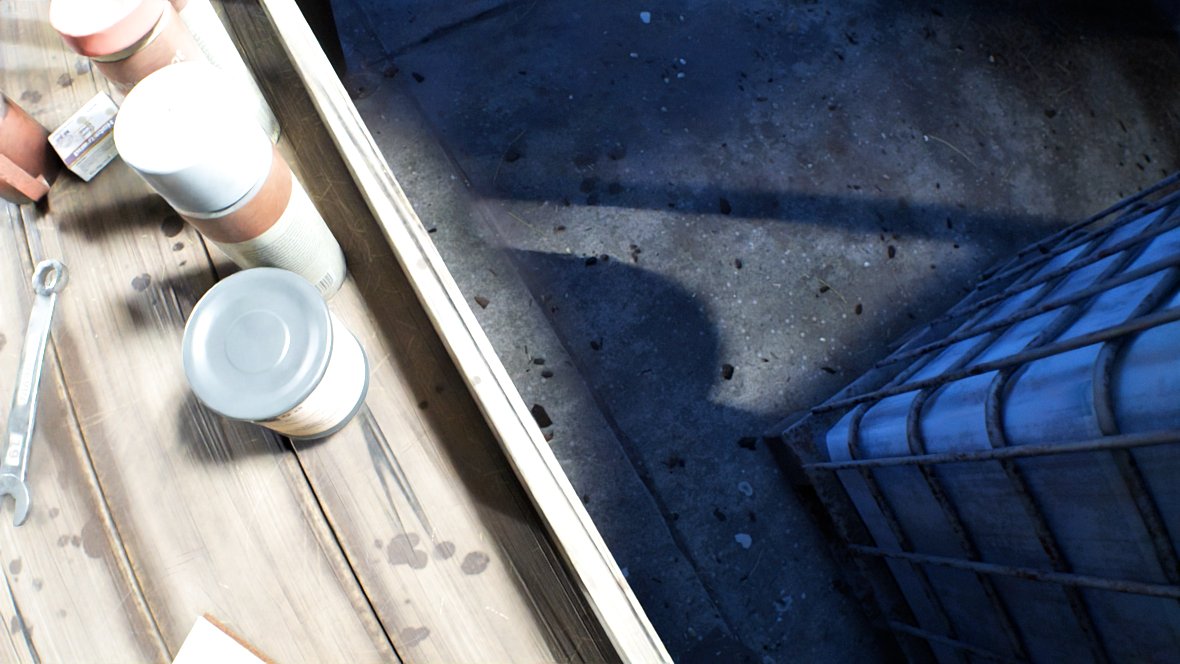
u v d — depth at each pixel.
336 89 0.381
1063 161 1.480
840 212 1.410
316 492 0.402
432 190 1.410
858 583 1.158
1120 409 0.469
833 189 1.427
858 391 1.156
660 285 1.353
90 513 0.394
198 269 0.444
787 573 1.187
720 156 1.444
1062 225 1.420
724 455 1.254
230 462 0.406
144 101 0.235
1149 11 1.707
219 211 0.272
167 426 0.412
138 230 0.453
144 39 0.251
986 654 0.762
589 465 1.248
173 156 0.228
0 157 0.368
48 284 0.440
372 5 1.564
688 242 1.381
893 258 1.379
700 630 1.158
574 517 0.313
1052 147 1.491
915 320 1.337
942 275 1.370
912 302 1.350
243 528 0.395
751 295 1.349
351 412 0.379
